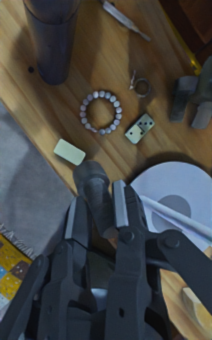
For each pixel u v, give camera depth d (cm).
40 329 7.3
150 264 8.2
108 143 28.1
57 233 87.5
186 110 28.9
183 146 29.5
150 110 28.2
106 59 26.6
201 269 5.8
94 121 27.5
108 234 11.0
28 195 83.8
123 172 29.0
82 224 11.9
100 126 27.7
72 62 26.2
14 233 85.2
